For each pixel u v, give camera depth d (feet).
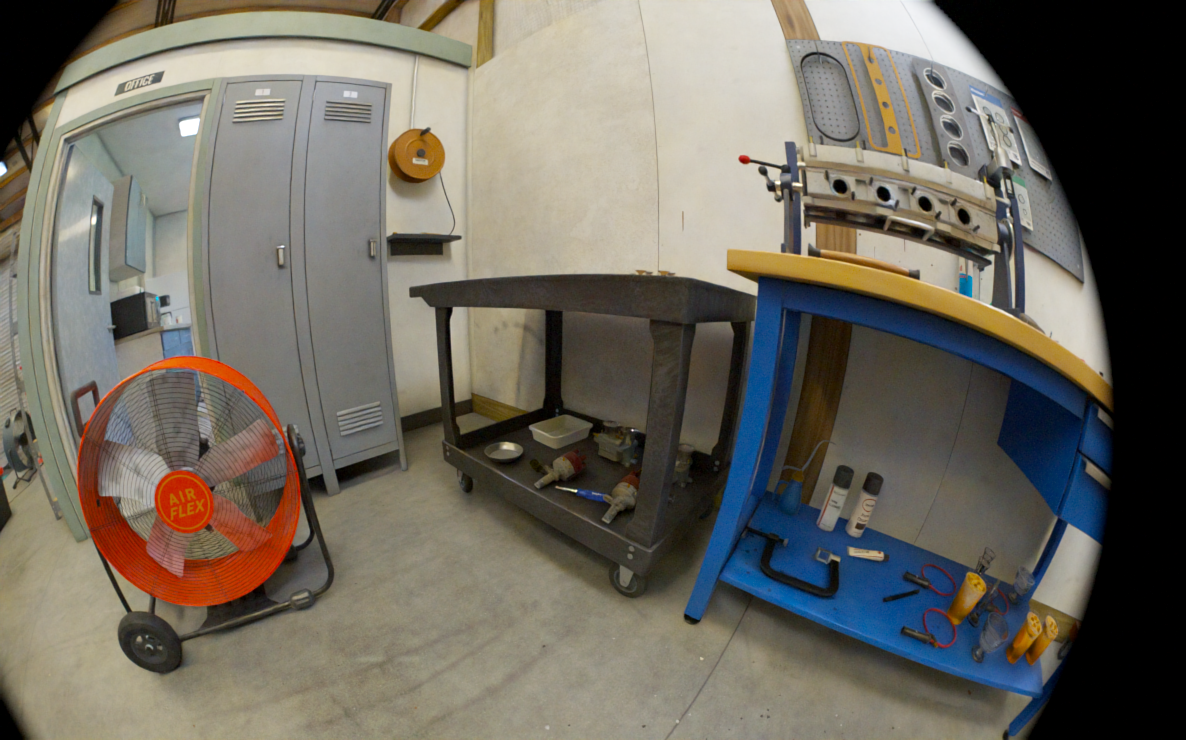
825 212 1.614
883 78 0.966
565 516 3.176
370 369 4.666
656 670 2.311
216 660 1.947
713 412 4.077
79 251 2.137
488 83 4.904
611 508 3.311
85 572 2.023
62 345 2.067
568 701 2.129
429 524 4.209
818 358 2.949
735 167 2.897
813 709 1.586
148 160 3.793
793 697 1.759
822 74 1.521
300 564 3.344
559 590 3.229
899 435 2.363
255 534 2.686
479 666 2.430
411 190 5.533
